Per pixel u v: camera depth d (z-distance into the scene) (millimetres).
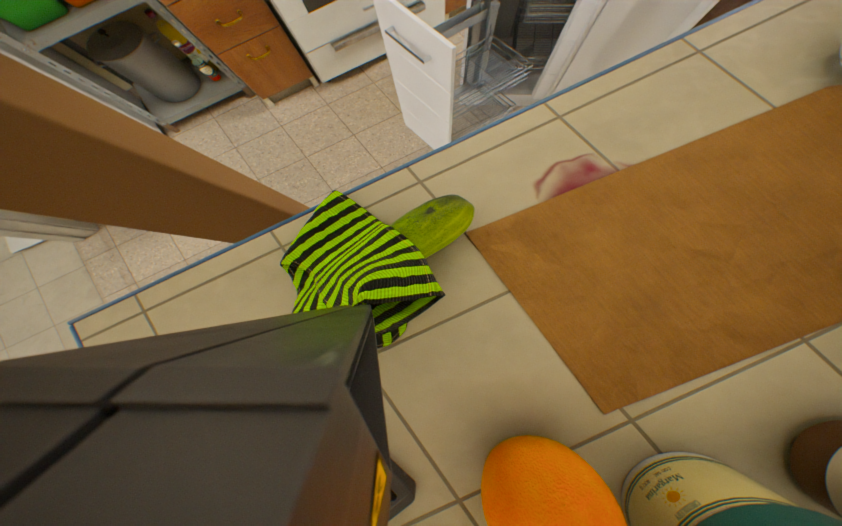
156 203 409
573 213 201
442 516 175
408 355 195
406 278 134
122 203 380
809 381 171
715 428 171
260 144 1301
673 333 181
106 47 1016
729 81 210
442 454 182
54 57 1034
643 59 220
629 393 177
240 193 482
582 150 211
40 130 253
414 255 151
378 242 165
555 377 184
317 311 91
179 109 1270
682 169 200
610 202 200
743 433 169
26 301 1261
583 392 181
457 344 193
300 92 1334
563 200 202
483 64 952
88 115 293
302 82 1296
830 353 173
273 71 1146
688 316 182
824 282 179
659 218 195
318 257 199
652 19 763
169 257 1237
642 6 730
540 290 194
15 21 816
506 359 189
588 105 217
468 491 177
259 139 1307
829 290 178
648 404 176
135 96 1382
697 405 174
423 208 169
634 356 181
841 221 185
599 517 115
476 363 190
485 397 186
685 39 220
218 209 493
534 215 203
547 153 213
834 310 175
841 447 146
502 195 210
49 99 262
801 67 207
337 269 164
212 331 54
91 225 1276
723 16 220
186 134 1349
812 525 111
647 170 201
